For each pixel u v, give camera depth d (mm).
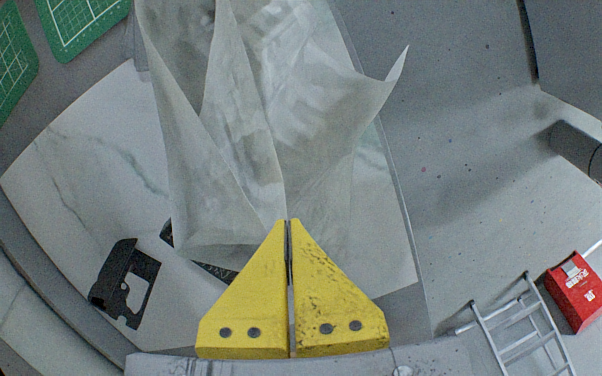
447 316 1926
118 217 345
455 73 1140
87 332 391
